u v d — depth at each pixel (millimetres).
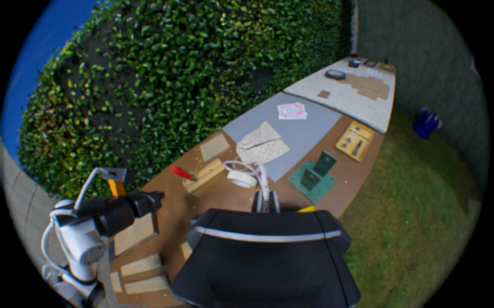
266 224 60
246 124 671
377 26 486
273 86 831
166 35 291
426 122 426
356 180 295
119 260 259
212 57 507
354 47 1009
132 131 477
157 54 356
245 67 627
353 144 375
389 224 425
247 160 494
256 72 704
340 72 741
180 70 436
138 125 484
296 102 671
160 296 152
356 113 467
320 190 324
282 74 786
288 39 587
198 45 425
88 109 263
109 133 392
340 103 552
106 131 376
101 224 88
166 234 362
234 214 71
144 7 175
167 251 307
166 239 346
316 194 321
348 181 306
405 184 513
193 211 414
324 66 996
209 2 296
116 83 311
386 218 471
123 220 131
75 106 195
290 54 730
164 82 454
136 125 476
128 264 239
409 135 703
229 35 441
